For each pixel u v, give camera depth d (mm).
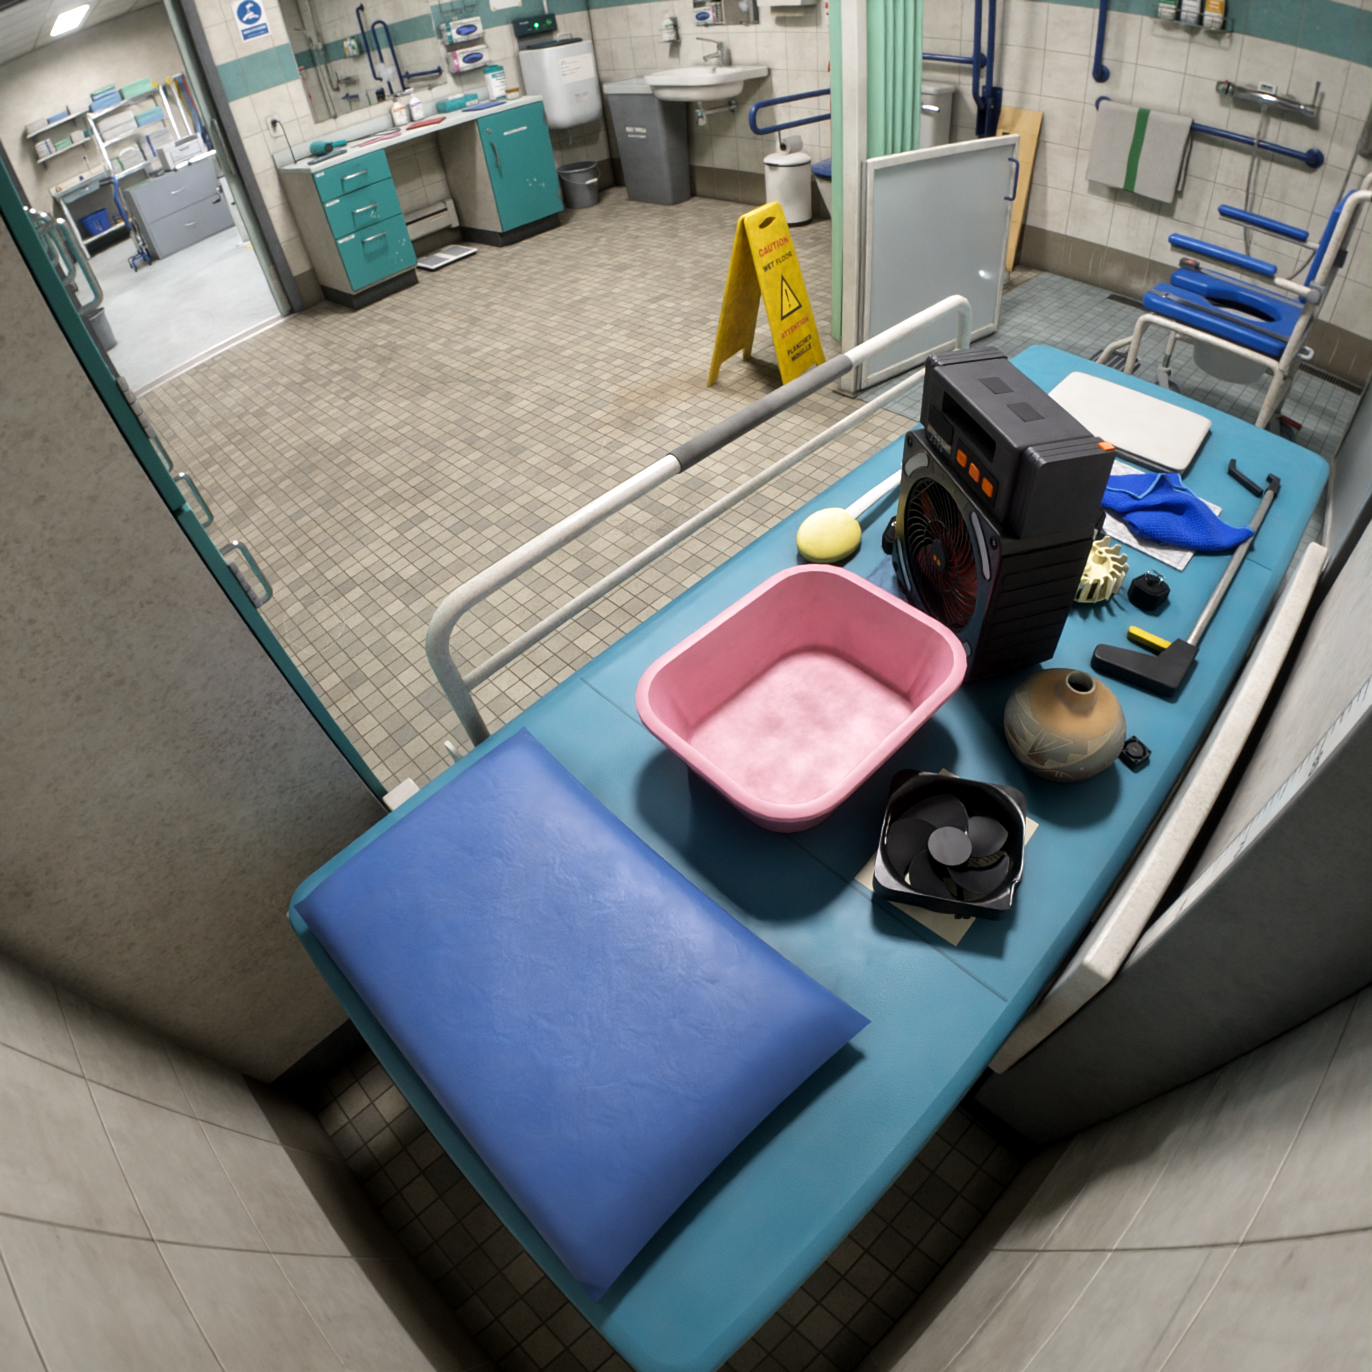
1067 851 770
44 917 658
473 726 973
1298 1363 199
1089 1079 746
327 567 2129
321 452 2603
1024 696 798
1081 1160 750
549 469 2327
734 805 835
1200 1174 439
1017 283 3061
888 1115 623
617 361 2787
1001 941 716
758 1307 529
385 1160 1092
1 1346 281
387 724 1707
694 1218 581
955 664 811
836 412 2395
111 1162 556
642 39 3727
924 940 727
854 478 1230
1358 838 343
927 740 883
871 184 1922
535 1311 934
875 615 906
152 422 3095
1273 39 1817
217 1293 535
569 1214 527
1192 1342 281
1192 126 2215
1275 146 2043
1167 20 1971
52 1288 364
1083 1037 702
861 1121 622
